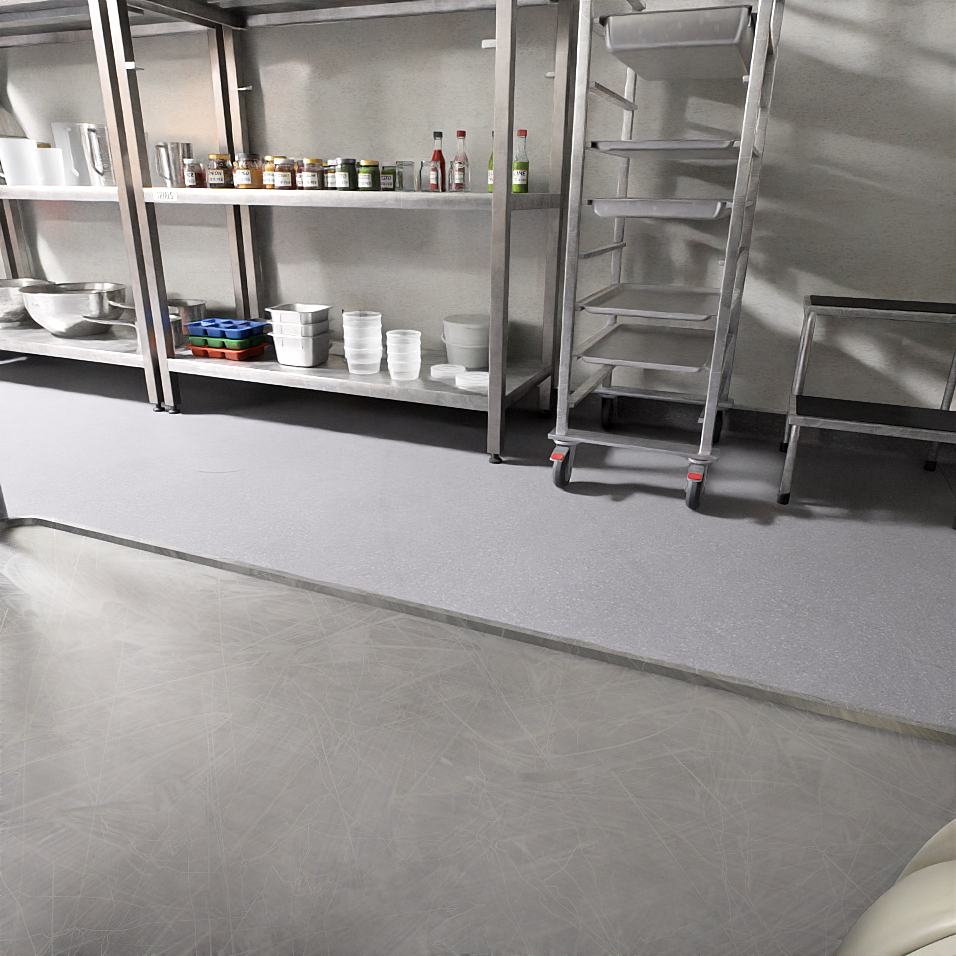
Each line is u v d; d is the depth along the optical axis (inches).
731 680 11.64
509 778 9.82
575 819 9.20
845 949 5.46
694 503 68.18
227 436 88.30
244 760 10.07
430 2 86.28
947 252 76.47
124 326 114.69
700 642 49.14
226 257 110.96
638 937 7.75
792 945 7.69
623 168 81.57
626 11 80.26
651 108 82.48
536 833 8.99
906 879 5.87
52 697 11.25
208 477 75.80
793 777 9.91
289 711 11.02
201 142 105.98
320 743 10.40
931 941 4.72
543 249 92.30
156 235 89.12
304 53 95.70
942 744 10.54
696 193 83.61
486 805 9.39
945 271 77.08
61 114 113.79
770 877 8.45
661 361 71.50
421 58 90.25
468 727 10.74
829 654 48.06
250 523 65.58
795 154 78.70
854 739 10.62
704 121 80.92
